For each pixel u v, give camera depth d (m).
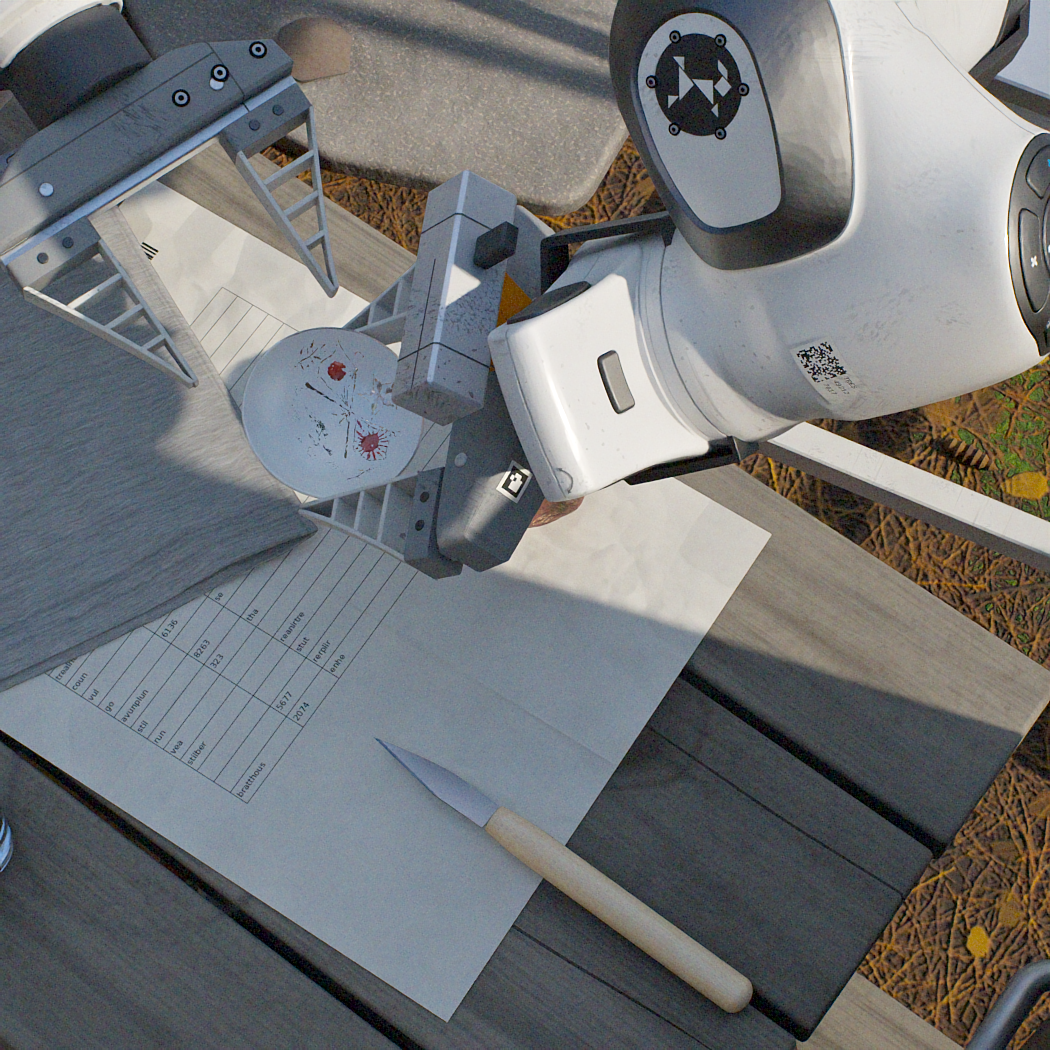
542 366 0.779
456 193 0.843
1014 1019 0.855
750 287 0.774
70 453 1.040
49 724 0.991
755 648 1.011
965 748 0.992
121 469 1.040
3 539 1.024
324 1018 0.938
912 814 0.979
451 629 1.013
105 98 0.943
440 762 0.986
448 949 0.950
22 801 0.977
